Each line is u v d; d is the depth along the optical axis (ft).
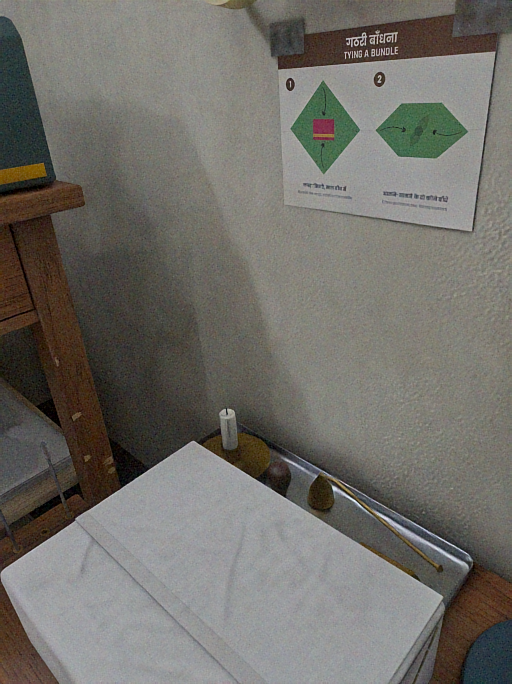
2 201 1.643
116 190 2.468
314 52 1.437
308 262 1.774
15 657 1.520
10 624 1.613
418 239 1.445
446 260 1.410
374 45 1.311
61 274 1.962
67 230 3.023
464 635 1.500
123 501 1.596
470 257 1.359
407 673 1.124
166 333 2.673
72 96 2.415
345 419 1.957
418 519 1.891
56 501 3.950
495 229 1.285
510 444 1.496
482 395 1.497
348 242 1.620
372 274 1.604
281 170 1.697
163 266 2.439
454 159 1.282
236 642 1.181
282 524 1.477
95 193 2.621
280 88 1.565
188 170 2.032
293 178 1.667
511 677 1.350
